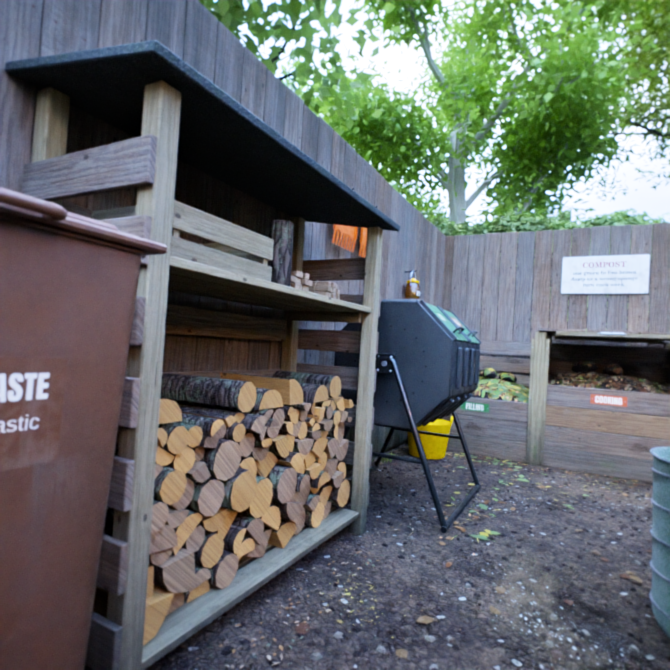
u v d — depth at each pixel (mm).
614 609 1340
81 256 580
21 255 519
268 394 1298
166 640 945
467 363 2099
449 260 4270
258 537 1271
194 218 1016
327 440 1615
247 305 1780
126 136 1283
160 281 867
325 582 1394
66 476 588
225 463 1134
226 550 1192
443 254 4252
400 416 2008
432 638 1144
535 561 1626
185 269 937
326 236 2310
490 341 3943
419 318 1990
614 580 1520
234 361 1726
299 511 1427
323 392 1559
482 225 5525
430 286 3928
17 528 540
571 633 1209
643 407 2833
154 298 857
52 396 562
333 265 1919
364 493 1764
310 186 1440
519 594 1392
